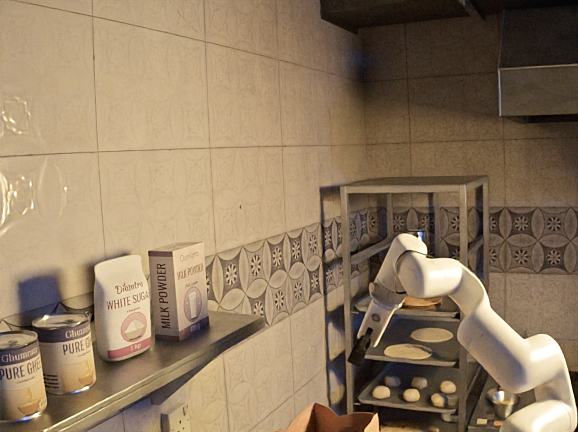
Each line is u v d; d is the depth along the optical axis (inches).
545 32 74.98
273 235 80.11
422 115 108.38
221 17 67.98
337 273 100.84
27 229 43.58
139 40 55.10
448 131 106.58
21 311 42.93
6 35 41.11
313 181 91.77
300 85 87.43
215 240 67.50
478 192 105.41
